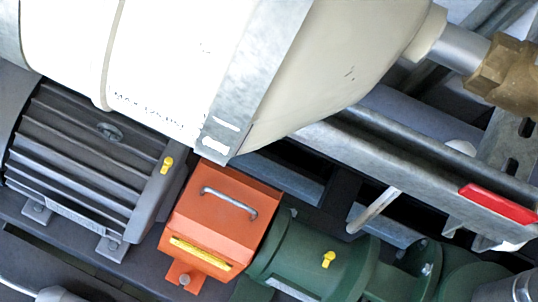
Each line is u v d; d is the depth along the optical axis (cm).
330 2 37.4
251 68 39.2
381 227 155.5
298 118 45.3
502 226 62.5
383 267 96.7
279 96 41.5
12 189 118.0
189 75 41.5
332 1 37.4
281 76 40.0
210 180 100.3
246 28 38.2
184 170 103.1
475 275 86.8
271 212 99.4
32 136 99.4
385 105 106.9
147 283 114.8
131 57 42.4
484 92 47.6
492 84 46.5
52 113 98.9
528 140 67.0
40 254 120.7
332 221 117.5
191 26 39.2
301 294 102.0
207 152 47.9
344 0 37.7
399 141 65.4
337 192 124.5
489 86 46.8
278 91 41.0
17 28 44.8
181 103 43.8
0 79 98.3
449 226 67.9
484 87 47.1
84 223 103.4
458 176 65.9
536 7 95.3
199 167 100.7
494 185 64.4
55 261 120.5
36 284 119.6
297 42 38.4
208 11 38.4
